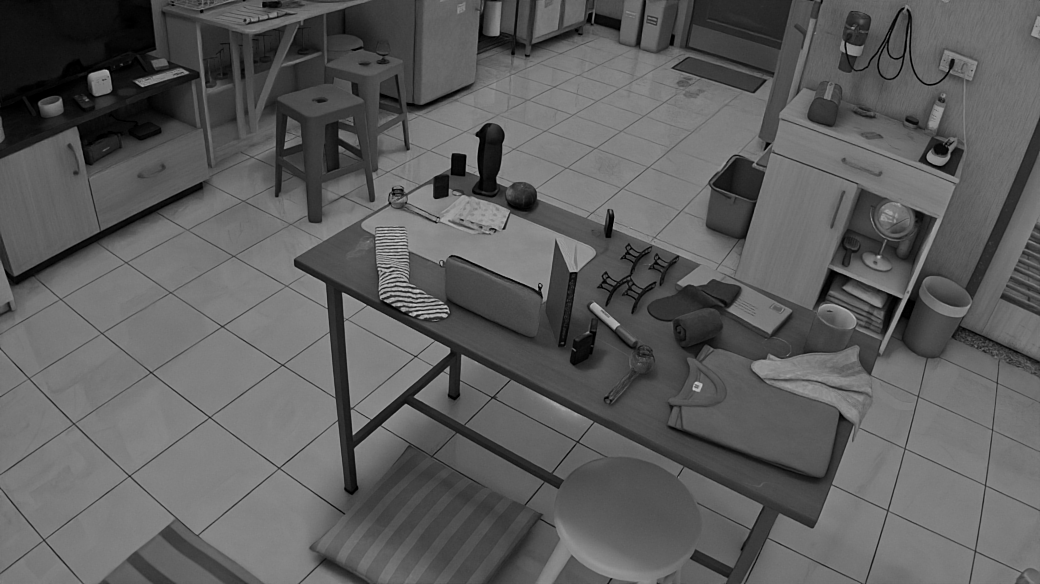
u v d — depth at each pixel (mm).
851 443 2232
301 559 1755
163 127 2942
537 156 3639
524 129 3886
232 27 2746
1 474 1814
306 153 2838
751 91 4744
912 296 2766
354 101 2899
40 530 1697
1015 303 2618
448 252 1566
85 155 2621
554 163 3593
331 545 1727
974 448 2240
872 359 1401
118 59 2717
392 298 1394
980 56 2217
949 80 2319
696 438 1198
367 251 1548
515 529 1812
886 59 2416
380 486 1867
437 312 1392
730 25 5090
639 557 1335
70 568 1627
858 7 2385
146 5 2720
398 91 3437
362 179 3309
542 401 2284
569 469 2074
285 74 3744
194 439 2022
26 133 2302
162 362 2257
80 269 2602
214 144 3329
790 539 1921
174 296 2528
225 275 2653
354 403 2205
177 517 1804
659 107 4329
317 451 2041
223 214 2986
